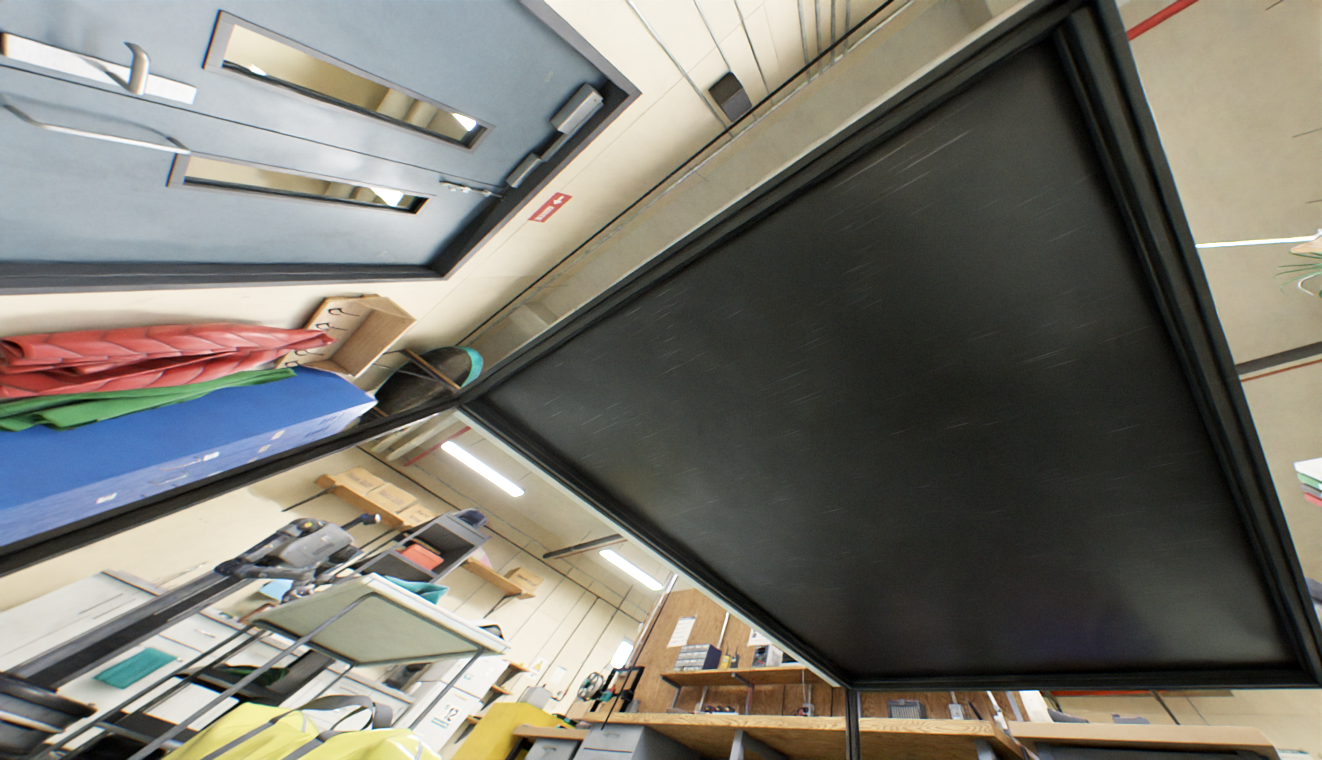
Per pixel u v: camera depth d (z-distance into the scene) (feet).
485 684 12.301
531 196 5.749
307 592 6.613
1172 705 12.057
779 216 1.605
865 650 3.692
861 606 3.248
